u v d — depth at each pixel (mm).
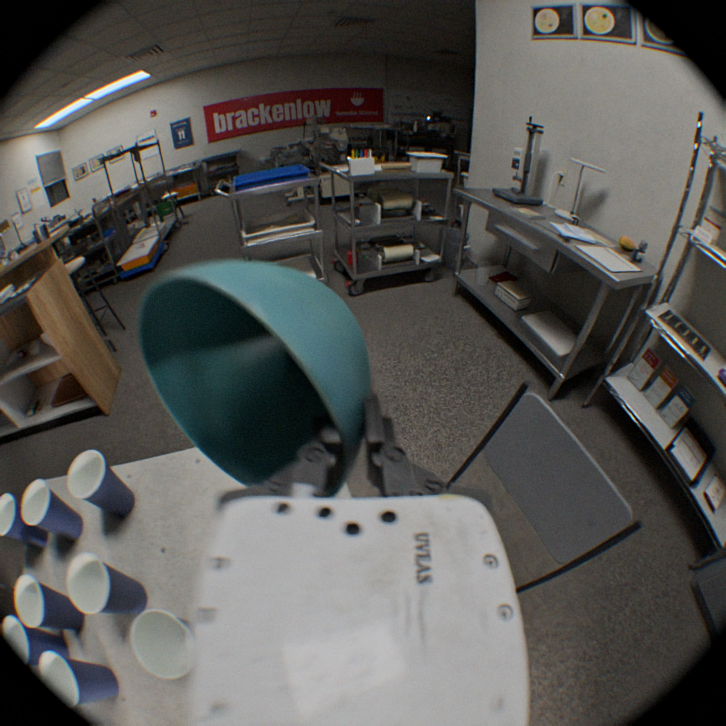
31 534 275
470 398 1513
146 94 3475
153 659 183
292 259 2292
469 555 78
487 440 631
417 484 122
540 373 1620
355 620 60
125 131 3825
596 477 394
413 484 115
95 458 373
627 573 763
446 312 2044
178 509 418
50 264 1051
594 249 1050
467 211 1708
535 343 1507
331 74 4617
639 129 764
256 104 4643
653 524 881
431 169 1710
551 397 1454
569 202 1444
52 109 1802
